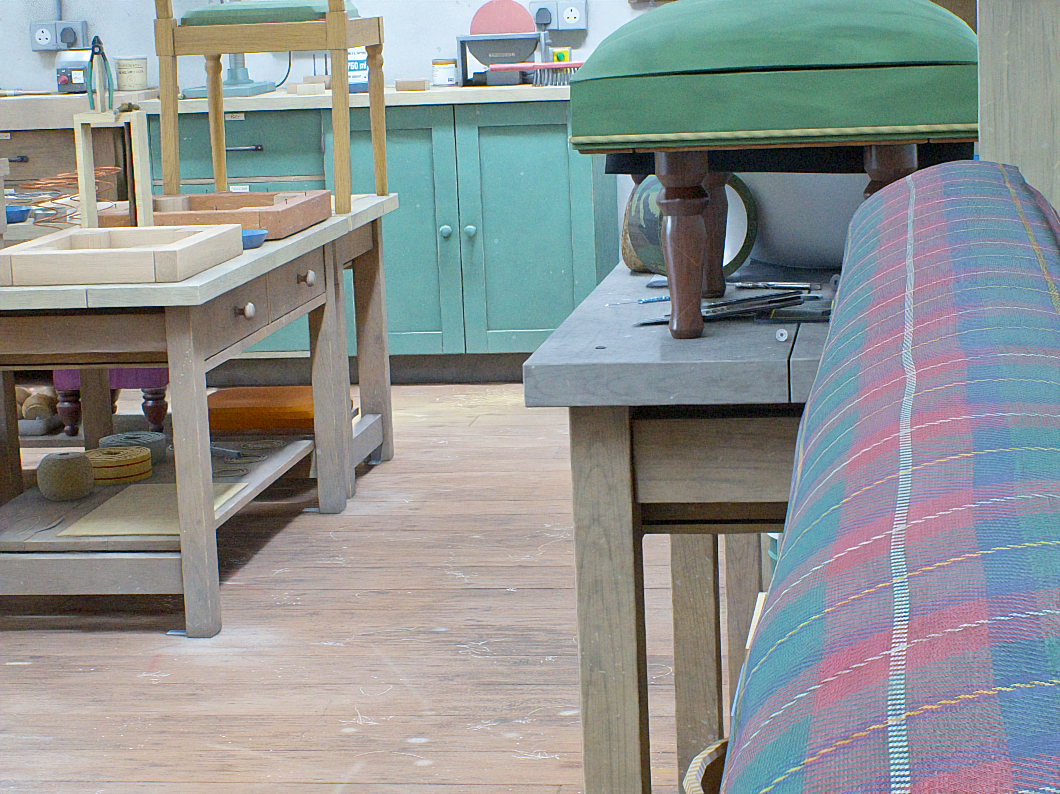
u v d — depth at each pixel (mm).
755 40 1942
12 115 7334
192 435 4509
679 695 2808
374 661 4372
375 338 6131
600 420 1992
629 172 2085
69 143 7380
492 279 7210
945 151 2060
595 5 7608
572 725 3951
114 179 7394
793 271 2451
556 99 7064
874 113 1924
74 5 7854
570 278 7175
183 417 4505
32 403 6006
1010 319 939
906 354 917
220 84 6097
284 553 5229
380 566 5076
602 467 1999
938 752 448
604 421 1992
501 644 4446
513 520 5452
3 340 4547
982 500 639
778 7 1981
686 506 2069
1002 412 750
